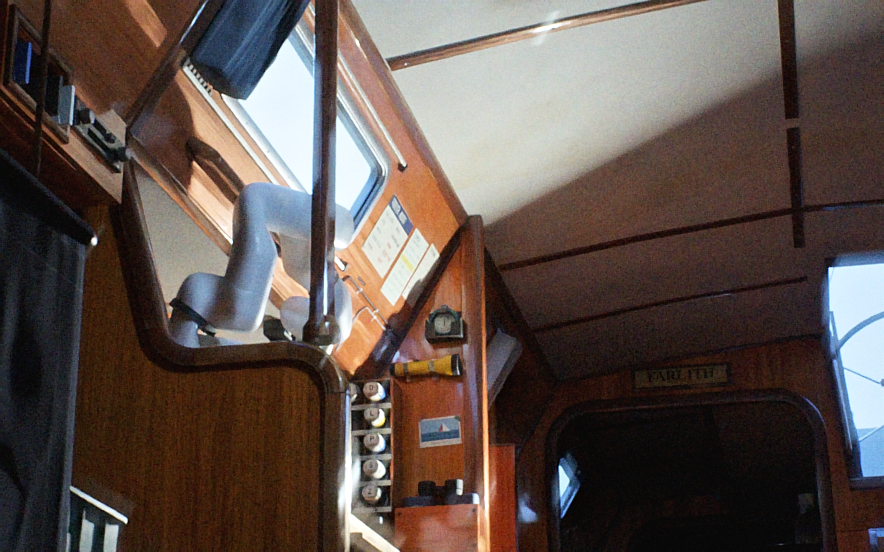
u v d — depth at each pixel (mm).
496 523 4704
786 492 6841
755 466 6422
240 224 2986
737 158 4215
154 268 2735
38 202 1329
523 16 3443
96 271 2748
